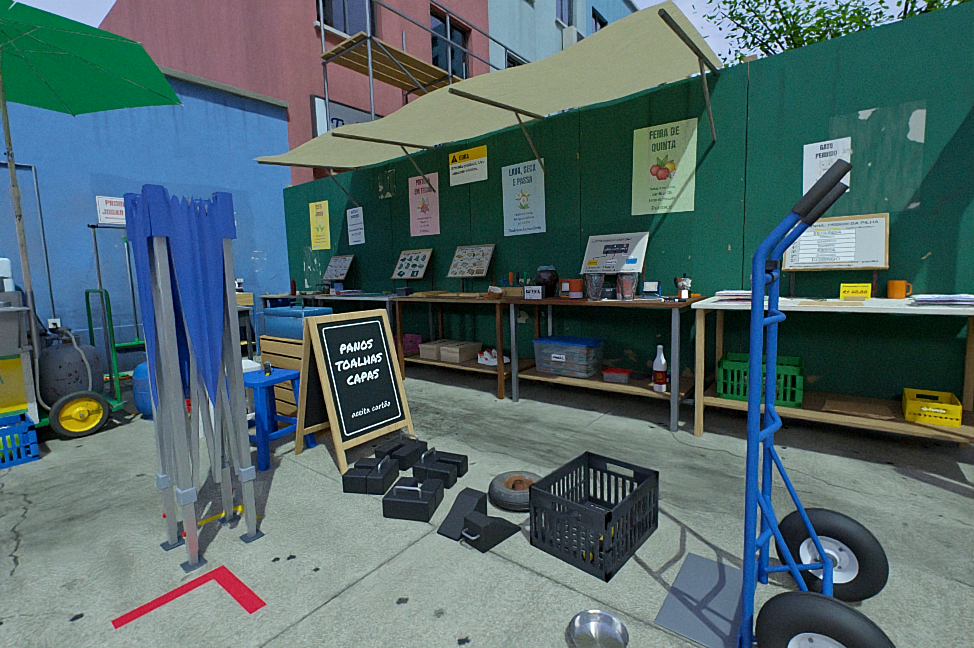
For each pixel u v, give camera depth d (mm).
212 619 1300
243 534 1725
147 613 1332
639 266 3086
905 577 1375
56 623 1305
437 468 2051
